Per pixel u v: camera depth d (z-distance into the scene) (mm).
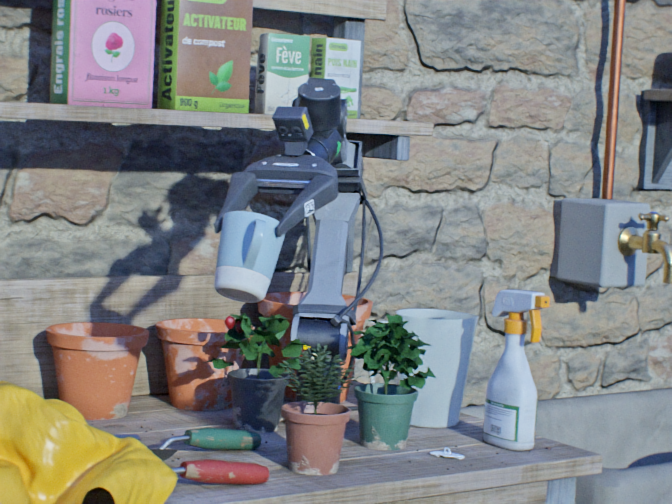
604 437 2830
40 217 2238
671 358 3079
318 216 2291
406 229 2630
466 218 2717
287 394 2330
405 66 2611
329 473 1872
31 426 1616
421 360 2053
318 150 1922
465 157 2691
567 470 2024
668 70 2987
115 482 1537
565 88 2840
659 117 2946
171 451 1852
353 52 2347
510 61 2736
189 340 2191
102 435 1654
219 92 2201
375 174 2587
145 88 2134
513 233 2784
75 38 2057
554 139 2831
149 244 2350
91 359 2101
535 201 2825
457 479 1911
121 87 2109
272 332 2071
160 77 2197
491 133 2739
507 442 2059
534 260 2826
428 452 2022
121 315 2281
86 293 2243
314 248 2261
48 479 1608
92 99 2083
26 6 2186
